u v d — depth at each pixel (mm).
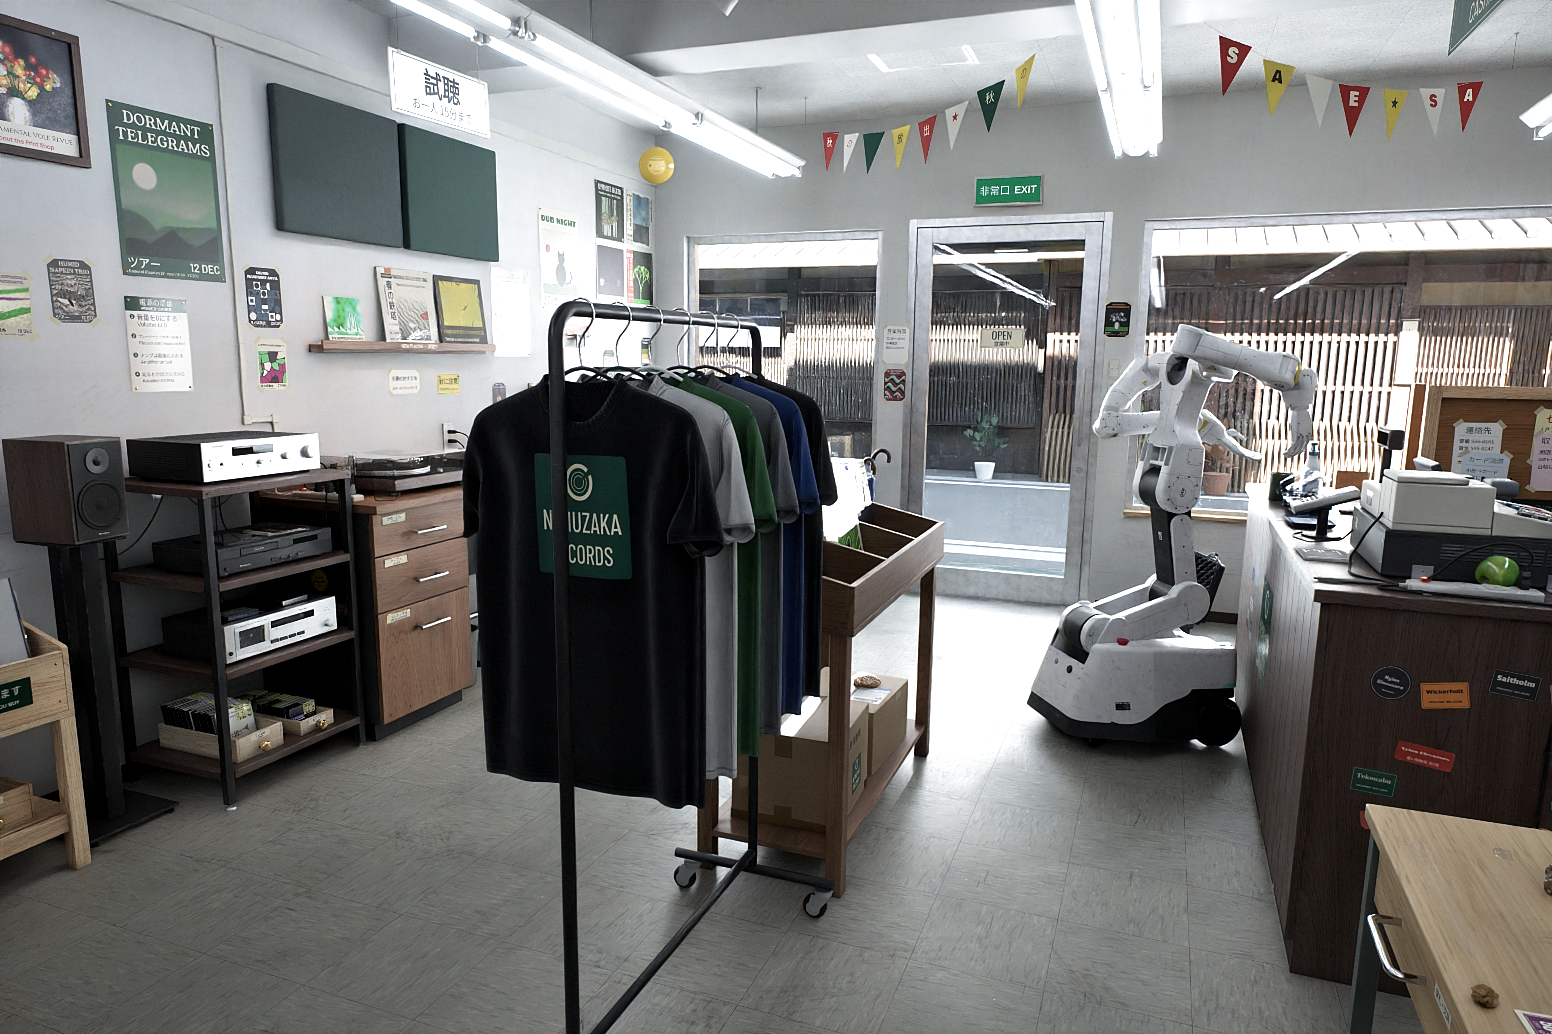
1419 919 1038
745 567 1826
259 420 3533
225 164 3335
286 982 2176
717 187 5939
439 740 3544
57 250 2863
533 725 1732
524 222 4900
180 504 3282
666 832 2882
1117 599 3724
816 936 2374
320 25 3668
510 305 4840
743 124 5718
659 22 3554
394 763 3342
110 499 2752
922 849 2801
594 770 1703
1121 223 5154
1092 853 2790
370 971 2219
